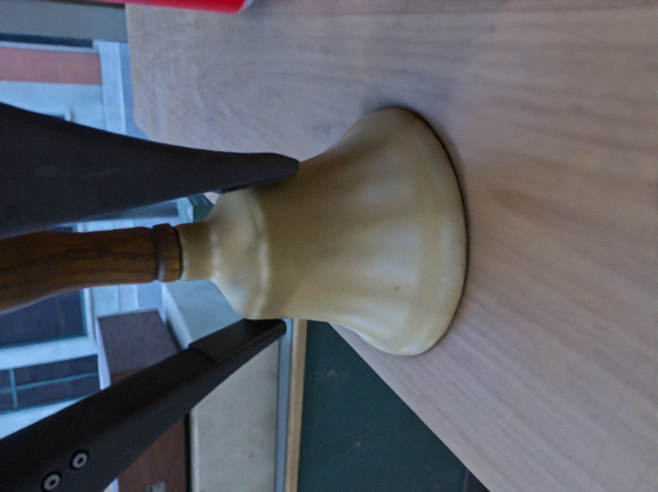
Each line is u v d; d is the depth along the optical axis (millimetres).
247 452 1103
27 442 122
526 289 137
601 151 115
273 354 1055
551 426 134
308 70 234
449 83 155
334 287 159
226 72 337
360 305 164
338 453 1146
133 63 650
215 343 161
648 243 108
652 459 112
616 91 111
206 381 152
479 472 160
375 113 179
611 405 119
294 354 1002
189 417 1078
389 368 199
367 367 1098
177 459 1074
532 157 131
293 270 153
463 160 152
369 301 163
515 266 139
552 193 127
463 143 152
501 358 147
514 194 137
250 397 1064
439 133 160
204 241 156
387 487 1248
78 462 123
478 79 144
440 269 154
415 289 159
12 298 136
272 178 150
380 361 204
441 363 171
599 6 113
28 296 139
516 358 142
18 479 115
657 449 111
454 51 152
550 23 123
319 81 226
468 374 160
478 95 145
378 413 1156
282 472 1117
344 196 157
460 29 149
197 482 1076
